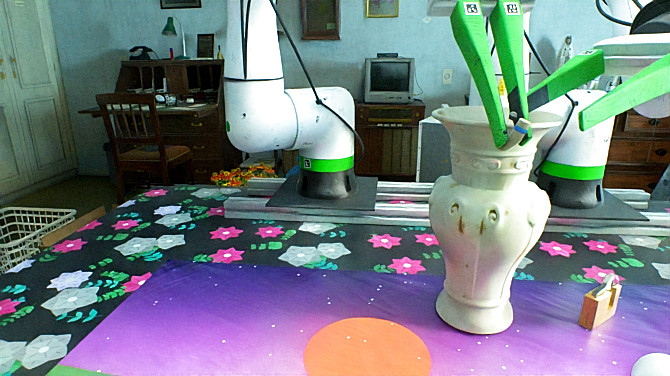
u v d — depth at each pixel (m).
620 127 2.964
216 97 3.389
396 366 0.521
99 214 1.984
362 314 0.626
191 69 3.578
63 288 0.697
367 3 3.358
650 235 0.884
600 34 3.239
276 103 0.854
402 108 3.164
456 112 0.594
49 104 3.698
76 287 0.701
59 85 3.812
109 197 3.480
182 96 3.352
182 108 3.023
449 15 0.419
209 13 3.530
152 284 0.710
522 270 0.750
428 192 1.094
